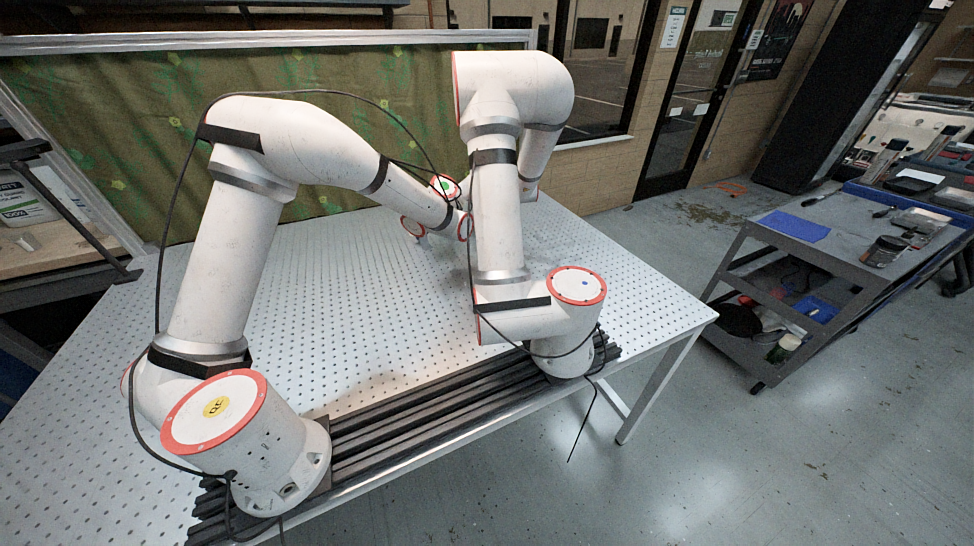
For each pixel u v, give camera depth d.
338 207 1.345
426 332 0.804
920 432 1.442
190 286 0.433
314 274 1.001
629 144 2.897
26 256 1.105
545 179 2.690
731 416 1.517
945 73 4.006
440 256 1.078
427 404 0.616
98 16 1.197
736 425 1.482
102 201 0.970
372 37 1.022
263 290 0.940
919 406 1.544
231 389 0.409
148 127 0.948
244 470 0.399
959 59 3.723
